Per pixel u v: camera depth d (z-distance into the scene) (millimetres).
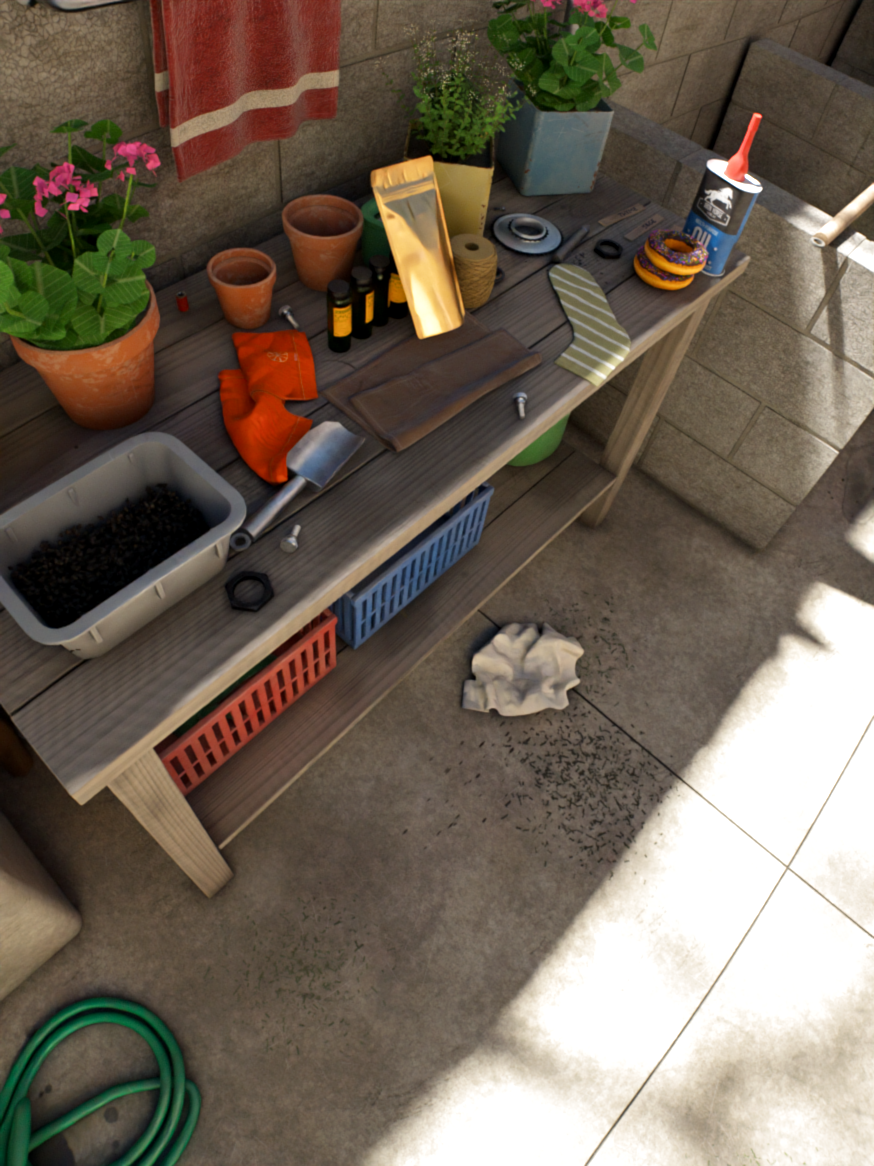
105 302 784
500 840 1480
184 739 1099
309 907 1370
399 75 1207
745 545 1990
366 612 1342
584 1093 1238
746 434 1791
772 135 2206
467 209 1181
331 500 906
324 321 1091
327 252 1061
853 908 1473
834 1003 1360
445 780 1534
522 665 1690
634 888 1457
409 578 1404
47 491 744
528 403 1045
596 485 1753
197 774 1260
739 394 1736
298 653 1215
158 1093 1159
